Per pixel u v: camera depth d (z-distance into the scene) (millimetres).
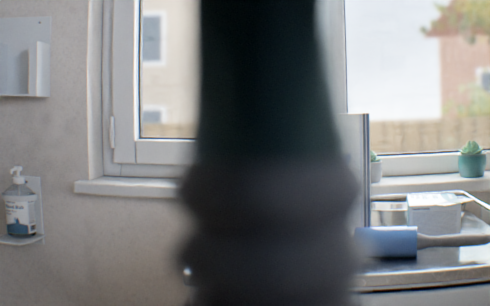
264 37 85
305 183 82
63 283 1306
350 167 89
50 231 1325
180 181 88
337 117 89
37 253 1318
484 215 1279
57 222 1327
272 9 85
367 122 1011
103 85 1463
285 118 84
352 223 90
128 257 1311
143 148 1417
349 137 92
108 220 1325
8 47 1386
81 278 1307
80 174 1341
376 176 1307
